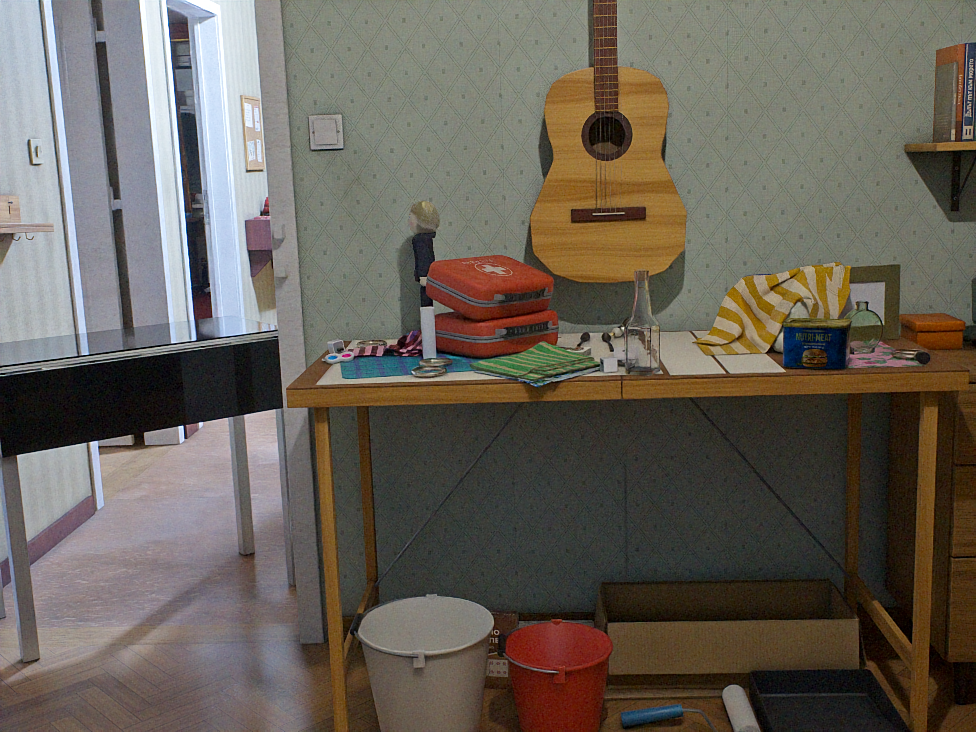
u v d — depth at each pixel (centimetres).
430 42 259.5
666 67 258.2
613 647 253.5
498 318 239.0
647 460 275.6
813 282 235.2
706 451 274.6
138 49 470.6
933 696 248.5
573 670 223.8
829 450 273.2
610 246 253.9
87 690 266.4
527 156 263.3
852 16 254.4
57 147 383.6
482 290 231.3
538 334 244.4
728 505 276.8
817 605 275.5
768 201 262.8
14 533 276.9
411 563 283.3
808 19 254.9
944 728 234.9
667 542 279.3
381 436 277.5
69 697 263.3
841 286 237.0
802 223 263.4
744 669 252.2
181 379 294.8
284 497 323.1
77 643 293.3
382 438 277.6
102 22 484.9
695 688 255.9
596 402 273.5
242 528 352.6
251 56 654.0
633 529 279.1
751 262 265.6
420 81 261.3
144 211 483.1
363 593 285.4
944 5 253.1
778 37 255.9
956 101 239.3
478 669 230.0
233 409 304.8
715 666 252.5
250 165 639.5
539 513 279.4
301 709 252.9
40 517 363.8
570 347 237.9
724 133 260.4
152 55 483.7
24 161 359.8
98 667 278.5
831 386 209.7
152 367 289.7
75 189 479.2
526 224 266.3
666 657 253.0
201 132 592.8
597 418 274.3
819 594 274.9
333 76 261.9
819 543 266.9
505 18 257.8
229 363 302.4
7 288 345.7
